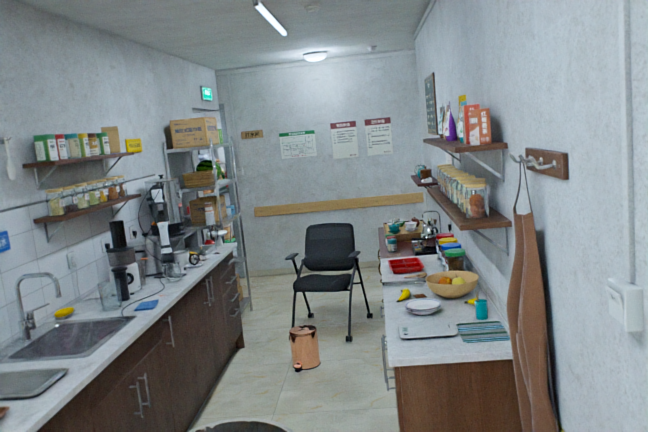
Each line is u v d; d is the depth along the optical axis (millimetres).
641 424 1199
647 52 1037
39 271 3000
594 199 1349
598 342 1403
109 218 3835
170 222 4294
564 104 1498
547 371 1750
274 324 5362
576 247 1501
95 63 3846
